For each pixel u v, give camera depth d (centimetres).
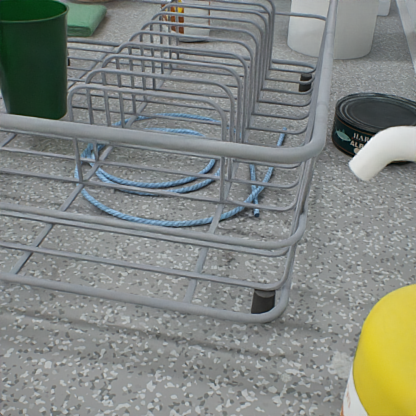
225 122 34.8
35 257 36.4
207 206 42.1
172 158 48.1
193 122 49.2
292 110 57.4
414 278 36.1
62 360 29.5
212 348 30.6
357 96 53.1
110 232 35.4
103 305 33.0
